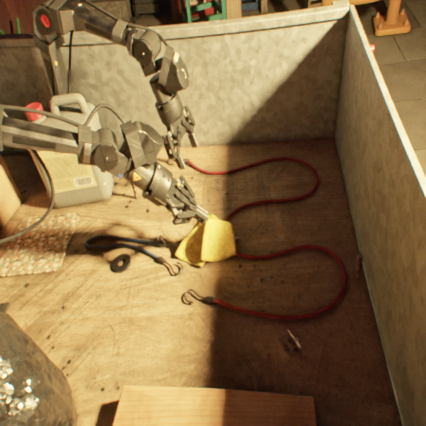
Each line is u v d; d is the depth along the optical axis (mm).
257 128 1244
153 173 867
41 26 1009
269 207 1060
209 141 1288
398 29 2783
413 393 628
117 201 1158
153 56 967
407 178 616
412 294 609
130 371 796
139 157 809
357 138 936
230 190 1128
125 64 1169
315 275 894
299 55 1106
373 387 722
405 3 3121
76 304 926
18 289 981
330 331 800
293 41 1086
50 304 936
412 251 603
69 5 991
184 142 1299
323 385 732
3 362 591
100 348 840
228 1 2268
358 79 925
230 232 982
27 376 608
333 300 846
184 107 1113
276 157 1205
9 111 1302
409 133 2055
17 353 619
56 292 958
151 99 1223
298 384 737
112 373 799
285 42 1090
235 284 903
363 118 879
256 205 1072
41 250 1054
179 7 3567
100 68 1185
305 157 1186
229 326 833
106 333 862
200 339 821
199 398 702
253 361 776
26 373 609
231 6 2281
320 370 750
